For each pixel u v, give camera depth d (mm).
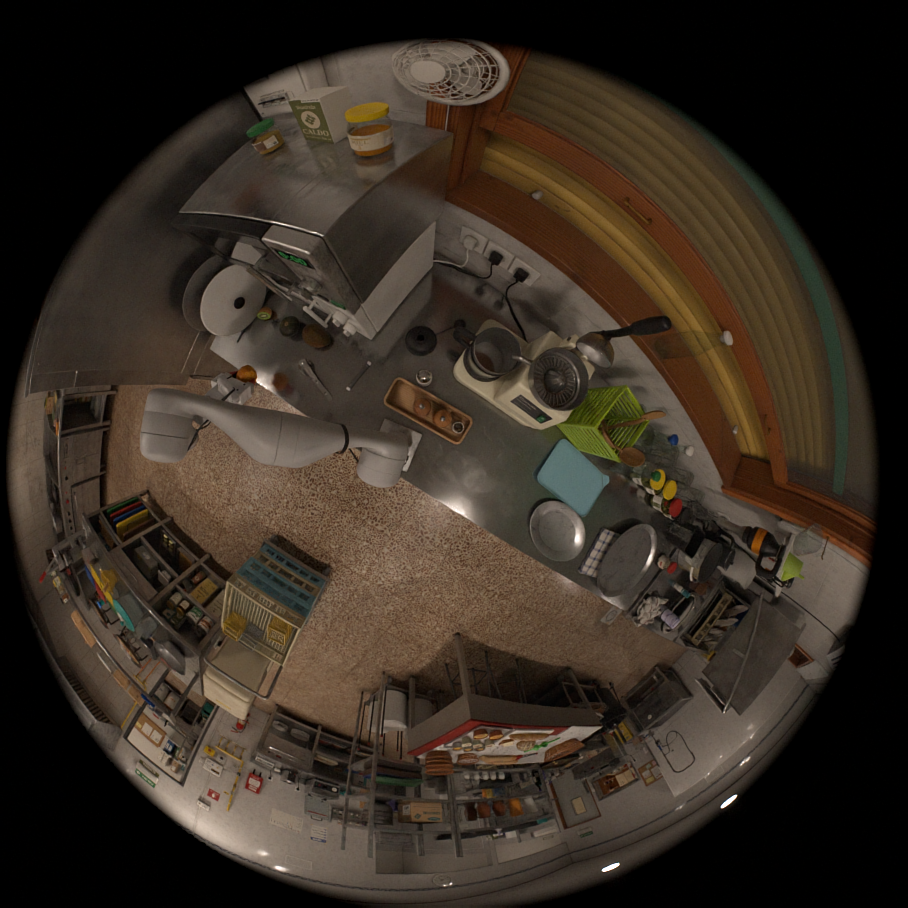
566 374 599
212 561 1748
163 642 829
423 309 755
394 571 1847
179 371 637
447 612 1963
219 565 1760
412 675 2125
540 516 926
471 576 1897
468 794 1845
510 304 760
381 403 815
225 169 138
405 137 183
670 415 737
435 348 787
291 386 778
